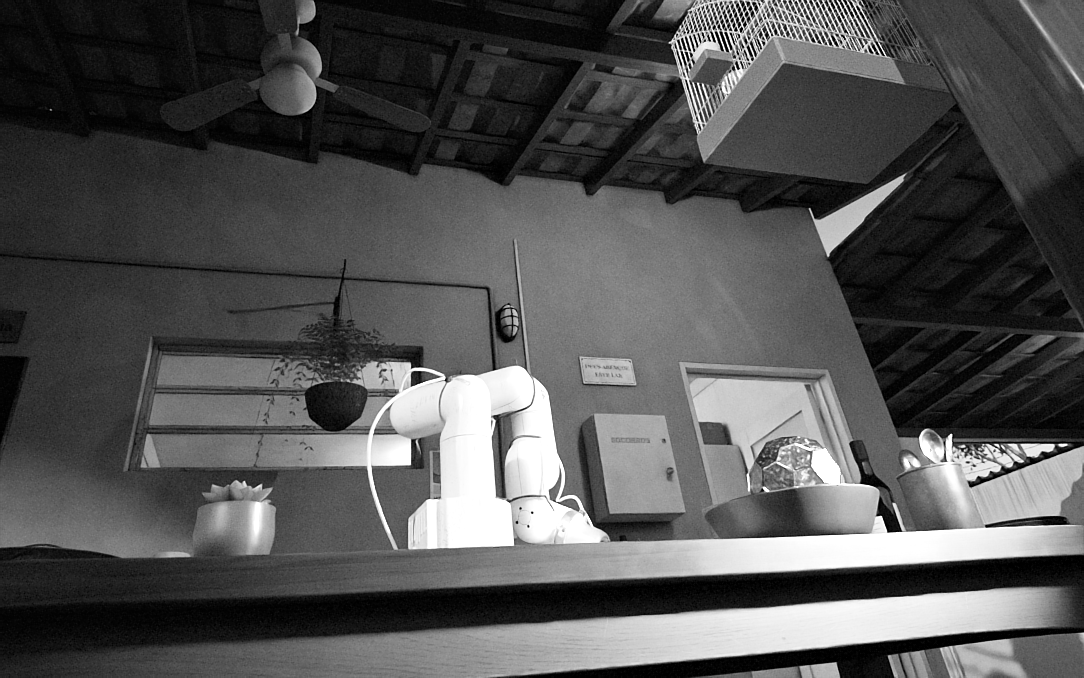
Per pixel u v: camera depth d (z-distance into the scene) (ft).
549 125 12.094
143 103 12.031
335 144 13.371
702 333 13.623
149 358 10.640
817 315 14.725
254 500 3.129
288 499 9.967
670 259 14.435
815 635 3.276
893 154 4.490
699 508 11.637
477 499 3.395
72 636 2.510
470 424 3.662
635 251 14.287
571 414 11.894
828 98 4.009
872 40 4.141
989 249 16.243
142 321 10.744
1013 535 3.650
